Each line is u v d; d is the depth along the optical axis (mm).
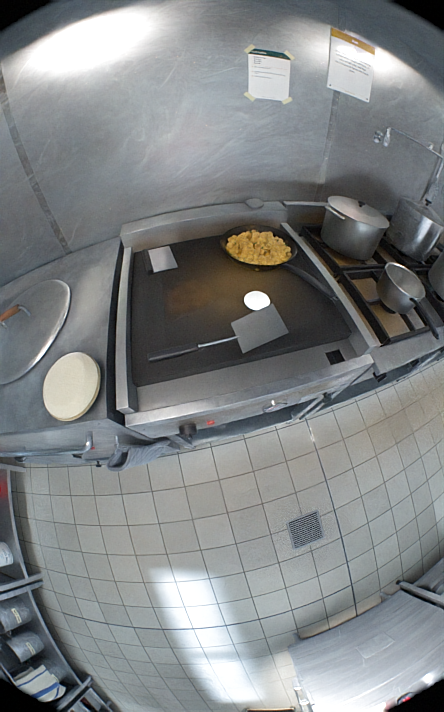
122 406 439
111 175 552
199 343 547
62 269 693
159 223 702
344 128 486
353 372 537
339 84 305
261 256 653
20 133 254
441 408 1204
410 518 851
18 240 589
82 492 1048
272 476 1117
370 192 768
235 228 737
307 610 640
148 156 535
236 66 281
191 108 411
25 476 1047
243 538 942
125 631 533
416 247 718
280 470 1131
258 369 541
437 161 508
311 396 615
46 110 237
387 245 843
